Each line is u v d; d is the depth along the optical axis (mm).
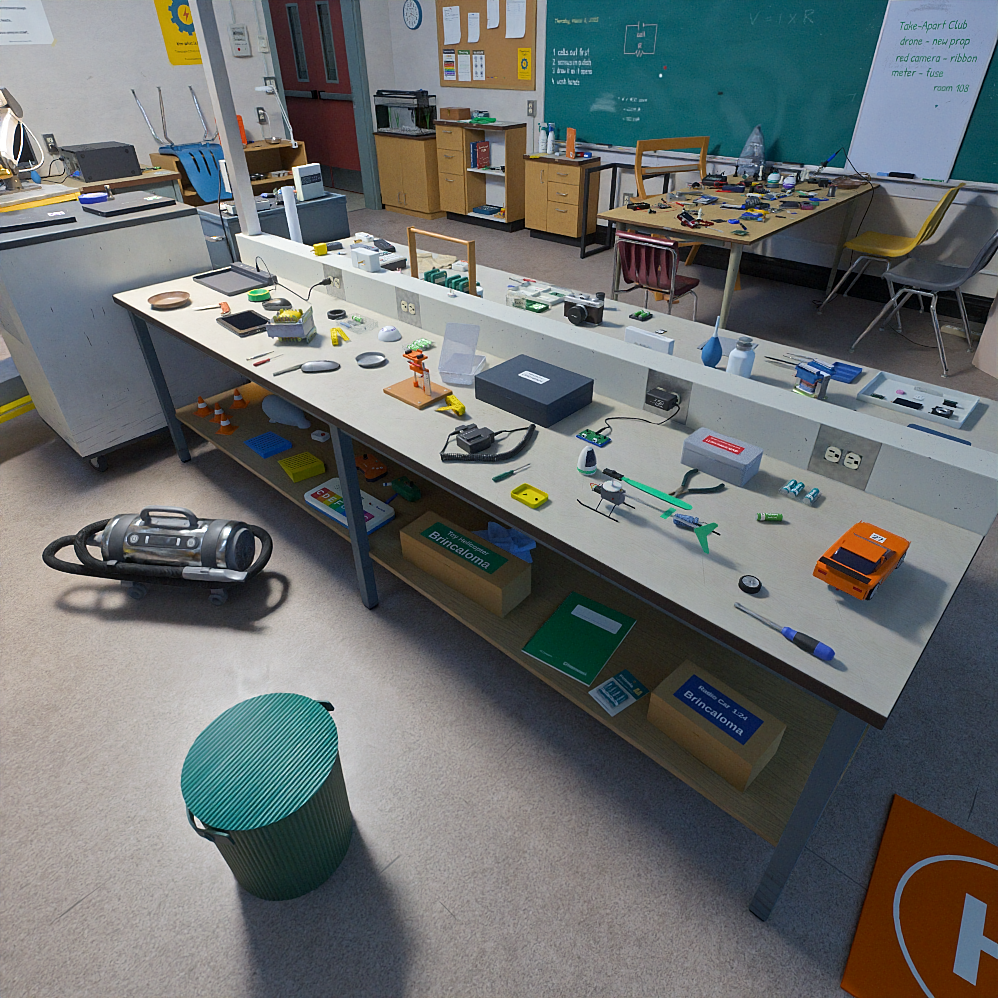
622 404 1700
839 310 4370
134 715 1841
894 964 1313
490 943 1365
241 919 1410
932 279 3496
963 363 3655
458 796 1629
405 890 1452
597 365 1709
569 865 1490
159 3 5013
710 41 4514
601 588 1885
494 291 2463
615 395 1711
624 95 5093
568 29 5175
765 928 1379
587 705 1558
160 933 1390
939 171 3945
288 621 2127
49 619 2153
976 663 1940
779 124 4441
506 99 5863
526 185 5763
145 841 1551
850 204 4210
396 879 1471
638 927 1384
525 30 5432
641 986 1299
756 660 1038
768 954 1340
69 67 4774
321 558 2382
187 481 2812
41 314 2410
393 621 2119
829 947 1348
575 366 1763
